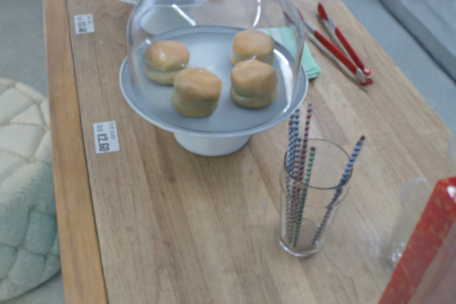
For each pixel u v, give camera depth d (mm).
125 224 734
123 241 714
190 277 681
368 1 3114
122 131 867
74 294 651
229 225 745
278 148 861
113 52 1024
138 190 780
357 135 895
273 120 745
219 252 711
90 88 941
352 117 928
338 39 1106
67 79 956
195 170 815
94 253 697
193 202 770
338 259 714
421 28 2799
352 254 721
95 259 690
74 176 791
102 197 766
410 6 2751
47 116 1561
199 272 687
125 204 759
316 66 997
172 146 849
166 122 728
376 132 904
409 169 845
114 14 1124
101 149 833
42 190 1452
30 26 2710
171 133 871
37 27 2707
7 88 1649
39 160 1442
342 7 1205
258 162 836
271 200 782
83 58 1004
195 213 756
